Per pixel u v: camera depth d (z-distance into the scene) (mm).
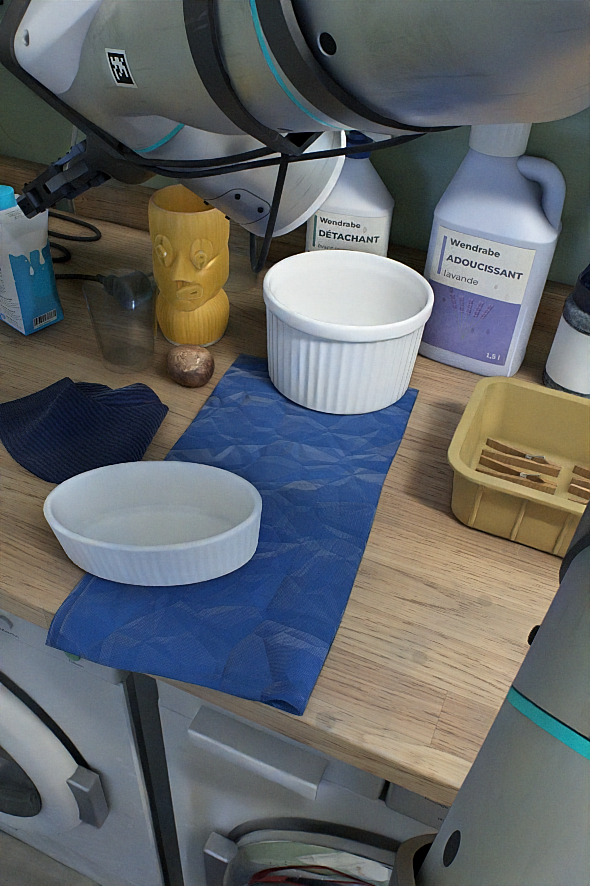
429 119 269
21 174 1086
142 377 787
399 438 729
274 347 743
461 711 511
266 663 529
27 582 577
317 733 503
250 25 279
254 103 316
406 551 620
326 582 589
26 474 668
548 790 143
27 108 1058
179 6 308
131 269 965
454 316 789
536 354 857
